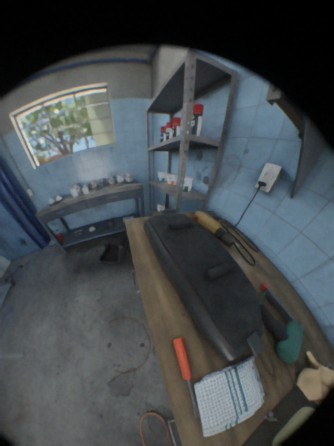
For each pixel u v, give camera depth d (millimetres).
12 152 545
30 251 1874
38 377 570
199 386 141
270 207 286
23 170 790
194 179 711
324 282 128
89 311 1073
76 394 542
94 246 1790
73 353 783
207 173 562
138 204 1844
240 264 345
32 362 652
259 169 259
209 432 76
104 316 1039
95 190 1202
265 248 364
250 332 157
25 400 382
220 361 173
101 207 1748
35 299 1154
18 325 889
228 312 175
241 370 139
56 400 471
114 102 561
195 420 101
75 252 1733
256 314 171
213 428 78
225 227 516
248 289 198
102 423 404
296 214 192
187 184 617
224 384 132
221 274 222
